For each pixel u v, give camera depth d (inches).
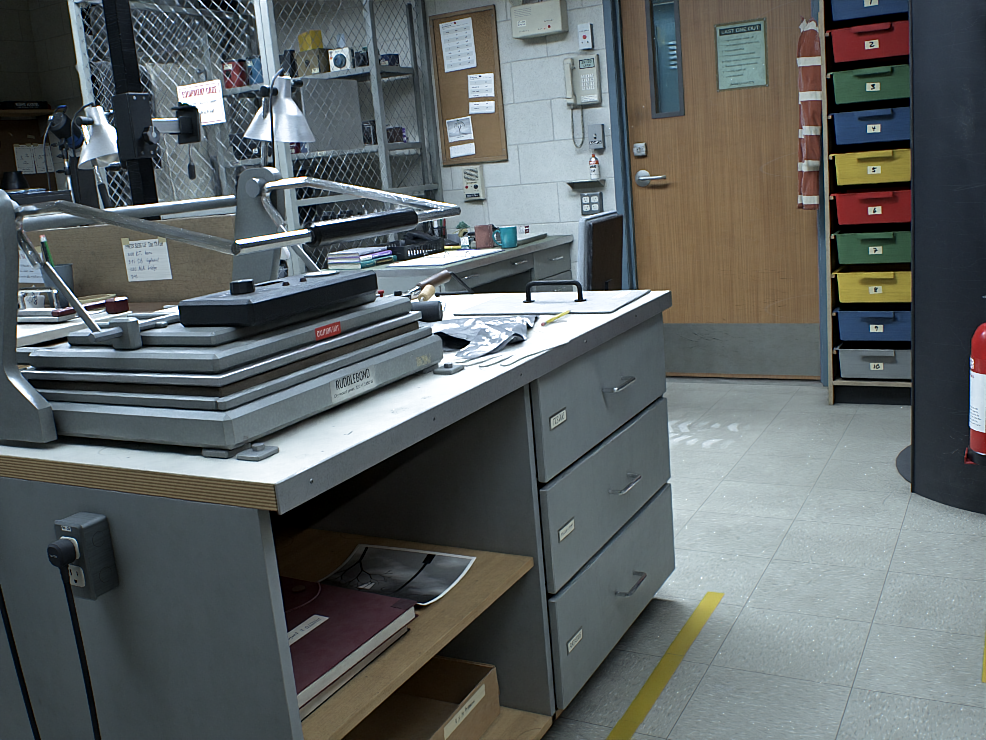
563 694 73.47
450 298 99.89
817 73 156.21
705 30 174.76
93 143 98.64
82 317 51.45
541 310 84.92
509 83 192.08
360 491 77.22
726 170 178.72
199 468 47.02
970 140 104.56
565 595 73.28
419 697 77.37
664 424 92.63
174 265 83.37
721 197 180.29
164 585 48.90
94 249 87.76
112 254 86.77
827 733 73.50
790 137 172.01
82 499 50.53
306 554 75.11
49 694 56.32
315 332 55.23
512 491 70.37
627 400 83.80
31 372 55.23
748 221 178.92
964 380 110.58
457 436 71.58
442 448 72.46
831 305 159.59
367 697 53.61
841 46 149.68
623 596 82.01
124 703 52.90
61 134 196.12
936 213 109.98
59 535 49.31
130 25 87.66
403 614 58.89
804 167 163.53
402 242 184.04
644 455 87.91
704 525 116.70
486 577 67.97
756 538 111.40
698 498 125.85
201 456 49.11
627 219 187.81
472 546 73.19
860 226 165.61
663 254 188.12
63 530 49.05
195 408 48.88
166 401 49.76
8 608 56.31
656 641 90.14
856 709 76.21
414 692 77.61
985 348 99.73
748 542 110.50
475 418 70.47
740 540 111.28
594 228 150.02
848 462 134.07
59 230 89.48
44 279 85.84
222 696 48.72
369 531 77.72
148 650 50.76
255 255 71.50
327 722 51.44
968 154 105.06
